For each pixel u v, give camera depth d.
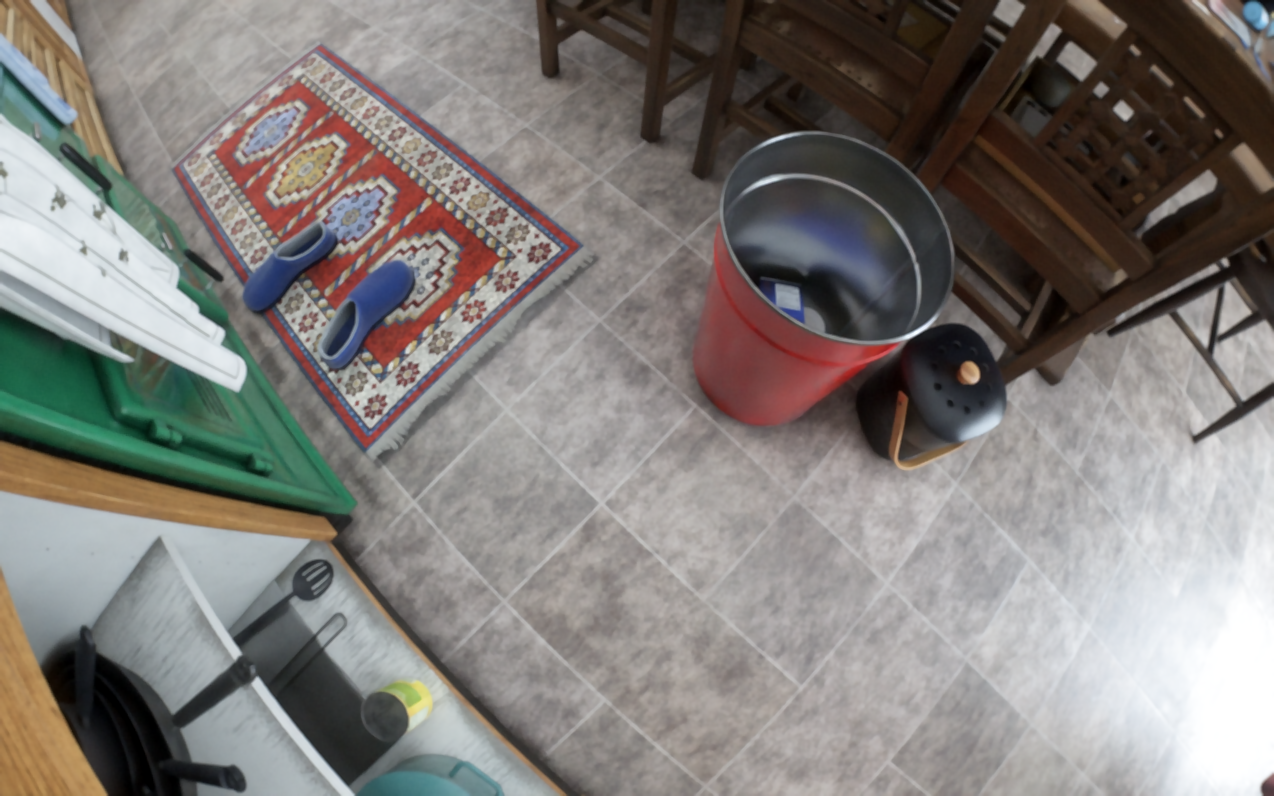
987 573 0.941
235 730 0.439
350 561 0.952
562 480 1.015
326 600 0.803
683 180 1.199
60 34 1.253
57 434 0.337
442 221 1.173
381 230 1.172
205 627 0.471
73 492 0.337
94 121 1.106
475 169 1.213
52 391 0.355
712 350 0.871
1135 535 0.941
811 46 0.765
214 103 1.359
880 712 0.875
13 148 0.334
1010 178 0.684
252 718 0.445
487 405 1.057
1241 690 0.783
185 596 0.480
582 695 0.903
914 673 0.893
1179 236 0.672
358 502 1.005
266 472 0.699
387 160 1.232
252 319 1.124
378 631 0.790
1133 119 1.154
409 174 1.216
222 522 0.562
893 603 0.935
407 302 1.117
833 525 0.981
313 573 0.815
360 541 0.984
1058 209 0.652
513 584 0.962
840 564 0.960
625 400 1.056
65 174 0.420
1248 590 0.865
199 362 0.496
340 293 1.129
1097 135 0.473
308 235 1.138
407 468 1.024
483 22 1.388
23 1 0.902
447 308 1.111
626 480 1.013
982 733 0.846
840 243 0.852
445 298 1.117
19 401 0.292
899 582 0.945
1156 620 0.877
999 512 0.975
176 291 0.573
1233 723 0.758
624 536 0.984
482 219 1.171
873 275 0.824
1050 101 0.703
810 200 0.796
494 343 1.087
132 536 0.460
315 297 1.128
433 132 1.253
